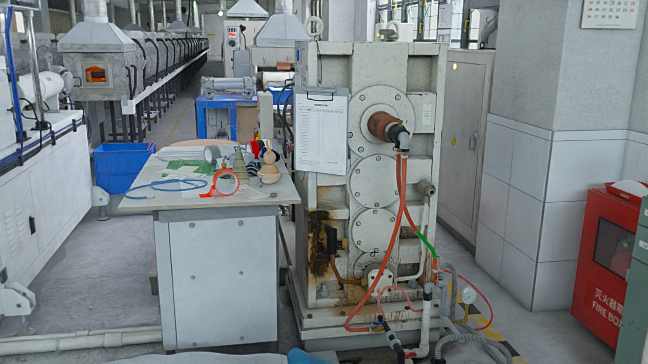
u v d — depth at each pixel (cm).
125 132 499.7
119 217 389.0
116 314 253.3
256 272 200.5
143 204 185.6
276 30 518.3
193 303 199.2
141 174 226.0
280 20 524.7
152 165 241.9
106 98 484.3
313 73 198.4
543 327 245.5
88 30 470.9
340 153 199.0
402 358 190.1
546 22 238.5
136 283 285.3
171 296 197.0
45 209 282.5
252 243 197.3
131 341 225.7
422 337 218.7
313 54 196.6
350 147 207.2
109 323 245.3
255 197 194.8
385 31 216.1
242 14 1149.7
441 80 207.9
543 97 242.9
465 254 328.1
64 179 316.5
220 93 508.0
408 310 223.6
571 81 232.1
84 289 278.0
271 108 335.1
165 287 195.7
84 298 268.4
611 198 220.2
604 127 240.8
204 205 187.5
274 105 443.3
